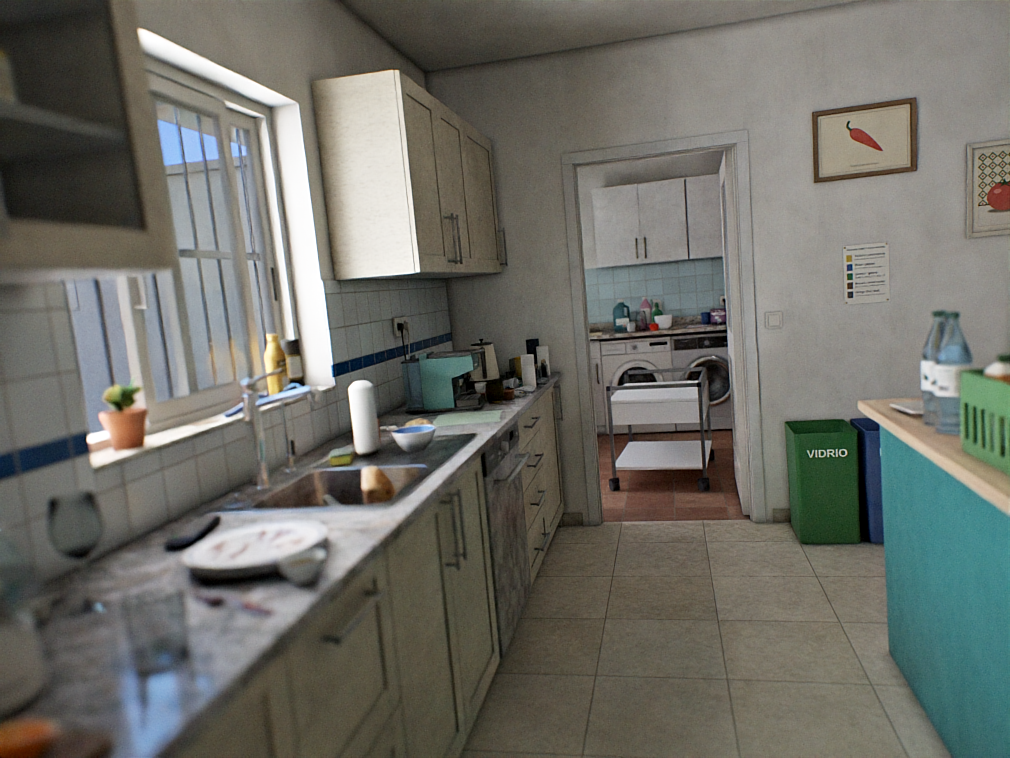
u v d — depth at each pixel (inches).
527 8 131.70
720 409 256.26
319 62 112.85
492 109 162.11
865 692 96.85
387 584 66.42
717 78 152.35
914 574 91.50
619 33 149.57
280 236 106.83
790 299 155.27
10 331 57.18
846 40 146.93
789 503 160.94
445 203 125.30
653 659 108.98
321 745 53.76
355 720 59.31
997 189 145.22
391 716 65.71
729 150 157.57
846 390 155.54
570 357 166.07
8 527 56.05
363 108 108.32
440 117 125.61
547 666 109.57
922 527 87.20
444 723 80.30
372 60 134.10
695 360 254.37
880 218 149.92
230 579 55.73
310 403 85.94
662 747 88.94
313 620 49.88
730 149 157.50
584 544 158.33
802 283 154.39
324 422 106.08
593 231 279.13
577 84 157.90
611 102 157.02
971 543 73.06
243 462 85.85
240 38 91.85
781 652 108.10
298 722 50.28
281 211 107.40
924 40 144.39
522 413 122.49
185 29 81.31
